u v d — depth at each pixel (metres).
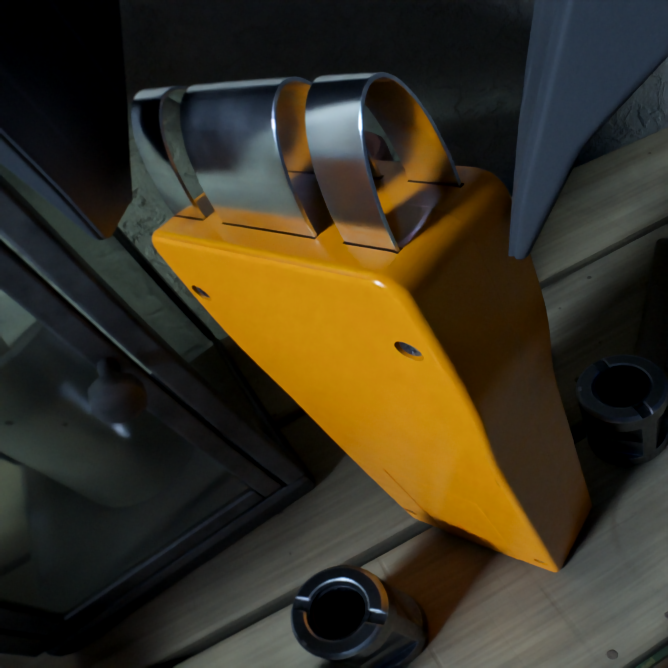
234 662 0.187
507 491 0.135
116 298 0.144
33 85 0.070
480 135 0.363
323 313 0.095
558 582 0.193
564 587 0.191
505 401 0.115
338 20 0.273
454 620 0.189
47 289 0.130
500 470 0.126
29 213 0.118
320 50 0.278
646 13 0.052
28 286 0.126
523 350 0.116
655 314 0.262
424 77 0.318
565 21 0.053
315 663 0.183
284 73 0.276
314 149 0.075
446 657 0.180
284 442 0.246
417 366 0.096
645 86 0.406
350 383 0.118
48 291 0.130
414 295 0.081
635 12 0.052
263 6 0.250
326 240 0.088
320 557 0.214
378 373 0.106
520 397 0.123
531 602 0.189
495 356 0.105
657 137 0.395
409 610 0.185
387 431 0.135
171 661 0.194
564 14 0.053
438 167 0.091
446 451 0.127
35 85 0.070
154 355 0.159
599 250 0.318
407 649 0.176
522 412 0.128
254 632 0.194
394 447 0.144
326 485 0.238
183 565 0.209
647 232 0.329
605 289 0.294
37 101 0.071
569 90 0.061
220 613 0.202
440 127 0.345
